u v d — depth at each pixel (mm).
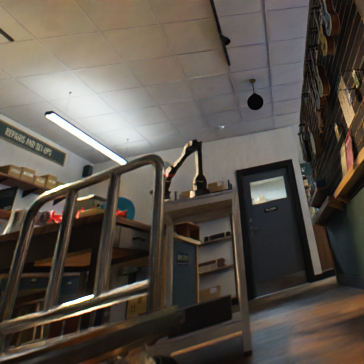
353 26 1837
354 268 2893
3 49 3258
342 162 2531
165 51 3865
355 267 2845
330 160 3216
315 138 3293
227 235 5265
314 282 5071
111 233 872
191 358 1757
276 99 5638
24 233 973
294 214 5886
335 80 2452
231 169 6235
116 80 4124
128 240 1835
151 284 749
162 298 2886
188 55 4031
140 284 760
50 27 3162
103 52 3632
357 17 1747
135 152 6154
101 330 562
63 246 903
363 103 1870
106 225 876
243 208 5808
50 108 4305
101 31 3355
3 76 3586
